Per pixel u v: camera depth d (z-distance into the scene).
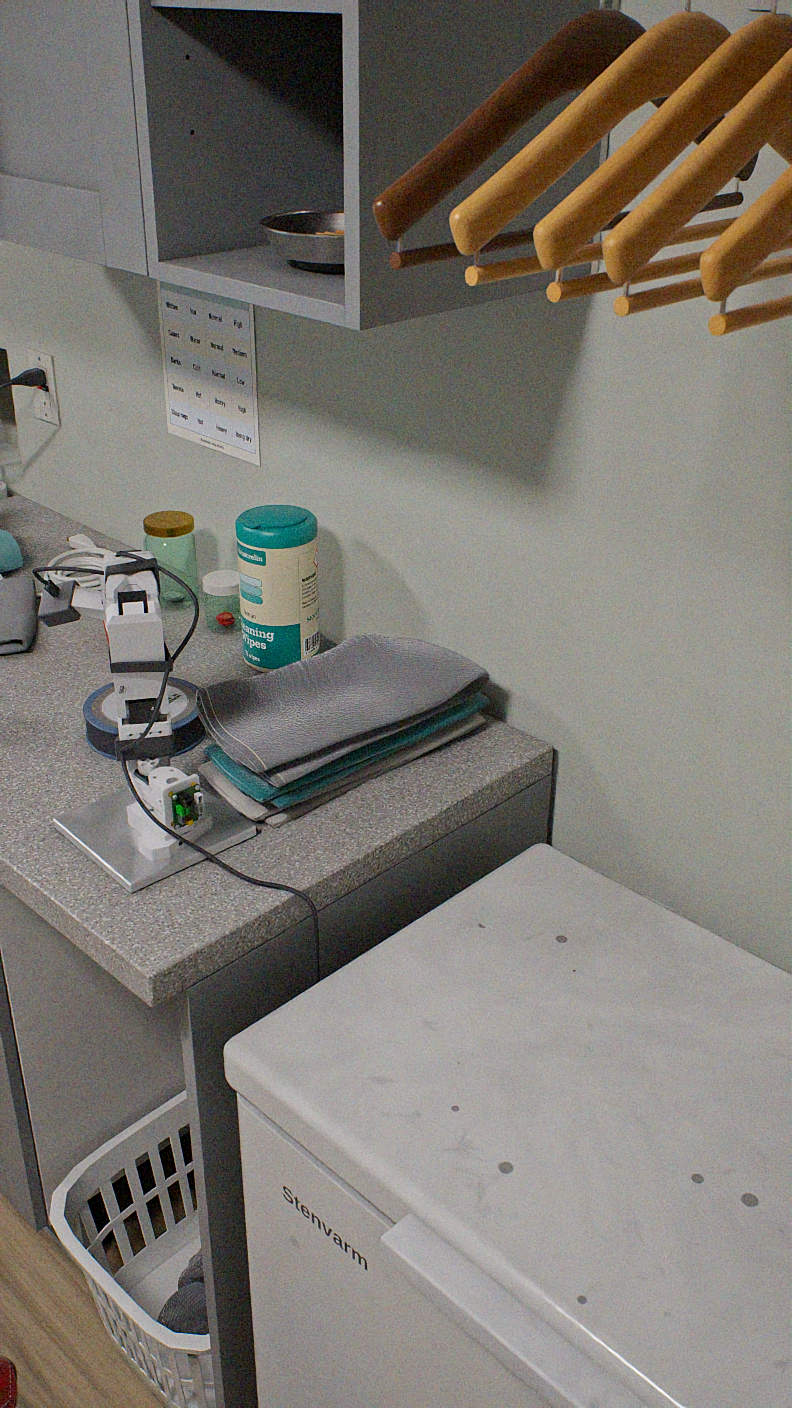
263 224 1.235
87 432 2.087
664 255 1.245
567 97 1.181
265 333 1.696
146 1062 1.885
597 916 1.372
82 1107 1.821
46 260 2.001
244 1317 1.513
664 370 1.289
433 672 1.519
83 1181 1.808
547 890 1.410
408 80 1.041
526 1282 0.988
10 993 1.650
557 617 1.503
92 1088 1.822
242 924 1.262
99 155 1.269
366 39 0.997
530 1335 0.968
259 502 1.829
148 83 1.188
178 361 1.847
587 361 1.351
